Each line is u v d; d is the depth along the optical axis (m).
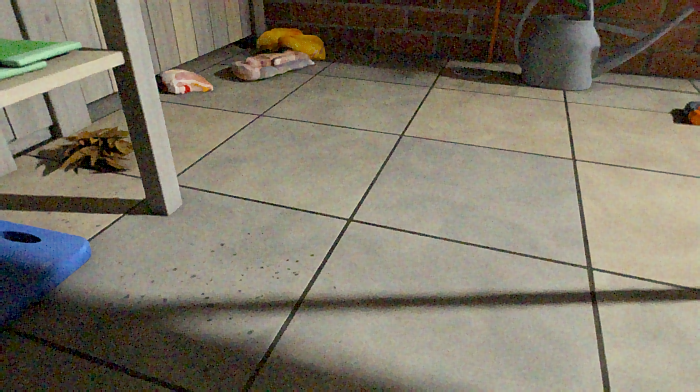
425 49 1.803
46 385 0.548
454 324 0.631
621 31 1.373
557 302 0.667
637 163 1.036
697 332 0.619
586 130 1.193
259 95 1.419
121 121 1.242
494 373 0.564
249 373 0.563
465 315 0.645
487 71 1.628
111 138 1.040
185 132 1.180
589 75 1.442
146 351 0.591
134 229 0.819
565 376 0.560
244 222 0.838
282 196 0.915
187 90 1.434
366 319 0.638
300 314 0.646
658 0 1.481
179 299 0.671
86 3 1.160
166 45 1.453
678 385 0.550
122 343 0.602
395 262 0.743
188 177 0.980
